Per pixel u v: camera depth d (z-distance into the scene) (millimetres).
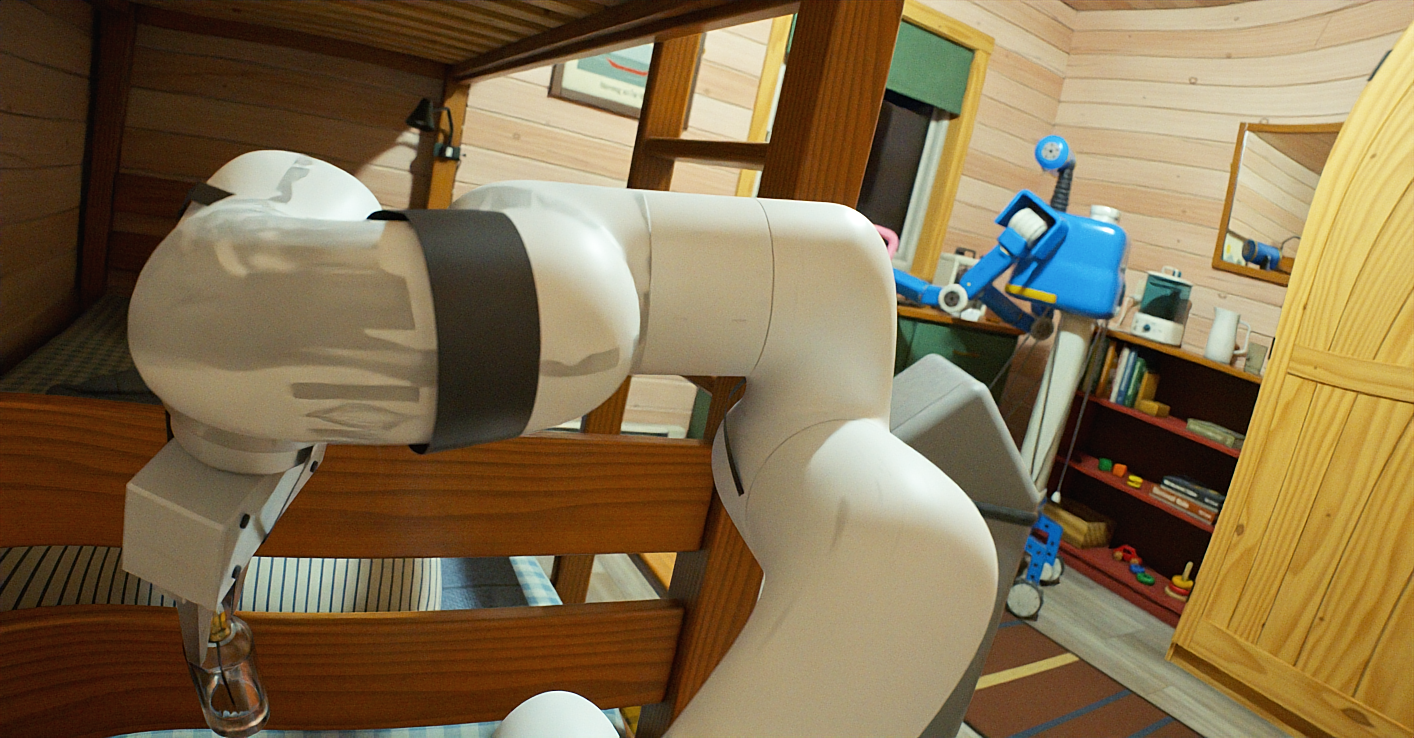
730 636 775
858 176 696
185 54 2067
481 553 653
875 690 244
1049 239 2369
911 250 3535
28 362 1409
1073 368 2518
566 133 2641
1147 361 2886
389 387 242
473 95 2478
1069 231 2434
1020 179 3634
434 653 658
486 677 687
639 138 1145
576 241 262
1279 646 2000
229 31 2054
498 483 643
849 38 655
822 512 266
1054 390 2547
